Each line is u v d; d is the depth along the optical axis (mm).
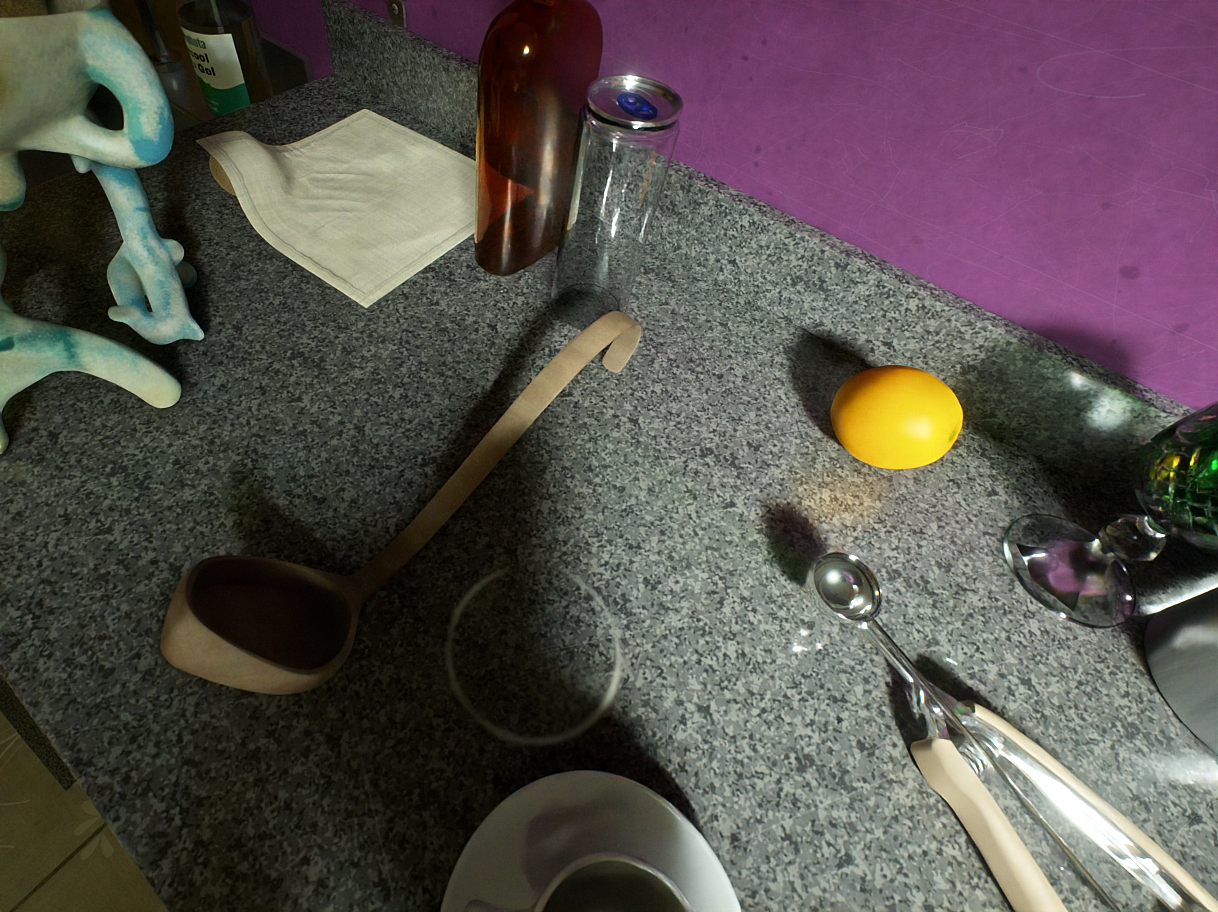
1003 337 380
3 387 317
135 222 389
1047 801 287
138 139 300
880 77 358
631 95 344
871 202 401
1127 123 304
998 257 374
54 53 257
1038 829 280
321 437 375
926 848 272
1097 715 313
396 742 280
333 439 375
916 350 420
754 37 388
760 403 421
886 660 321
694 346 449
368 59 600
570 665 307
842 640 326
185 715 279
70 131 289
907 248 404
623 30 440
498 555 339
